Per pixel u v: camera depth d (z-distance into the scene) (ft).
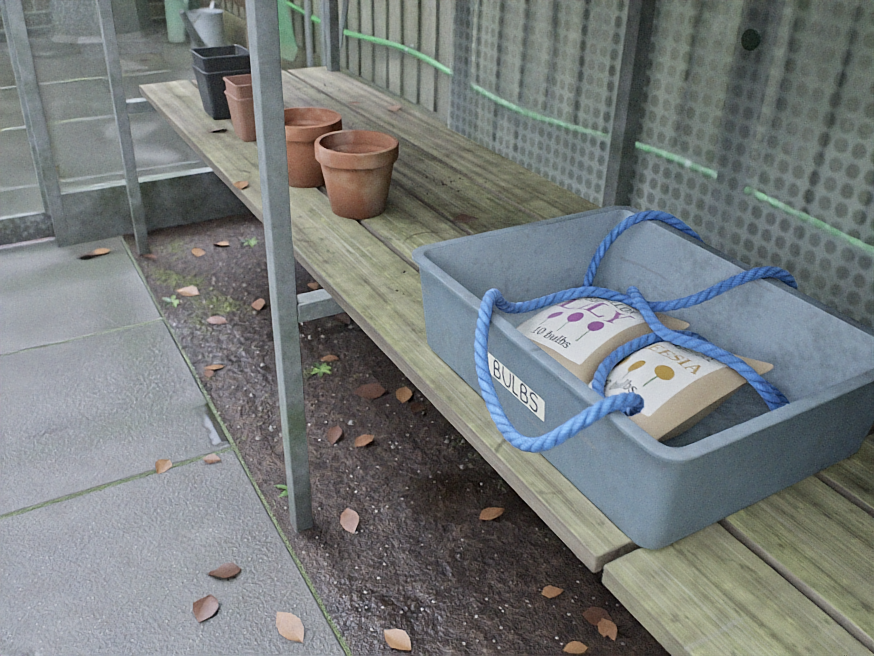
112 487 3.667
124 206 6.020
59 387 4.347
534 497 2.003
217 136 4.471
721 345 2.521
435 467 3.863
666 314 2.708
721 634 1.635
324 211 3.553
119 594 3.132
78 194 5.809
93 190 5.851
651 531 1.784
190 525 3.474
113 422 4.093
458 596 3.172
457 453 3.954
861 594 1.732
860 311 2.697
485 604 3.146
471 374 2.341
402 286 2.947
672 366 2.118
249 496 3.645
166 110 4.913
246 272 5.597
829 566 1.803
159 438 3.992
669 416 1.999
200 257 5.794
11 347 4.687
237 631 3.001
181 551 3.341
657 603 1.703
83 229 5.942
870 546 1.859
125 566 3.259
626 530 1.850
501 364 2.148
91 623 3.006
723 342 2.512
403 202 3.670
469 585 3.226
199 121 4.720
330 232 3.355
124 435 4.004
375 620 3.065
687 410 2.021
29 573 3.206
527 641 3.005
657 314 2.488
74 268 5.605
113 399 4.266
